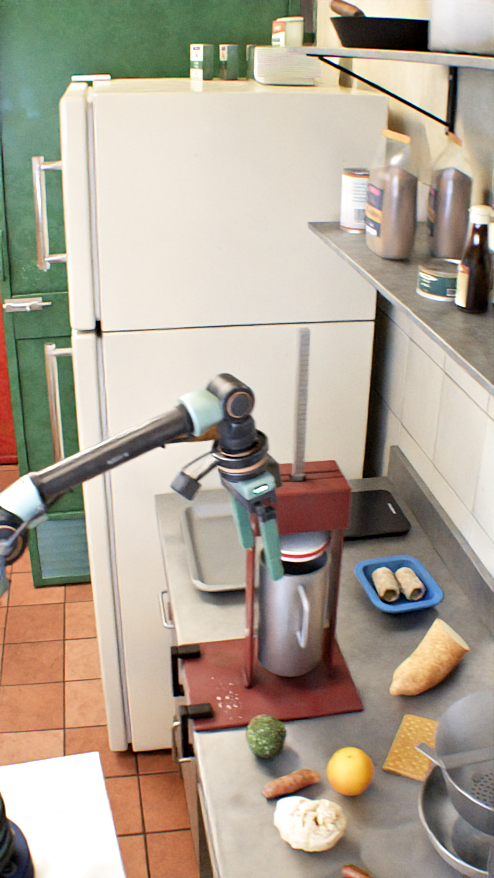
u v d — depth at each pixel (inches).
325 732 48.09
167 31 90.11
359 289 70.62
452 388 62.59
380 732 48.08
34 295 99.69
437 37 35.70
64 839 44.36
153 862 76.83
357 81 79.33
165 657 83.43
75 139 61.16
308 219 67.23
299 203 66.53
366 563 62.03
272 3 91.03
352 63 80.33
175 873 75.74
